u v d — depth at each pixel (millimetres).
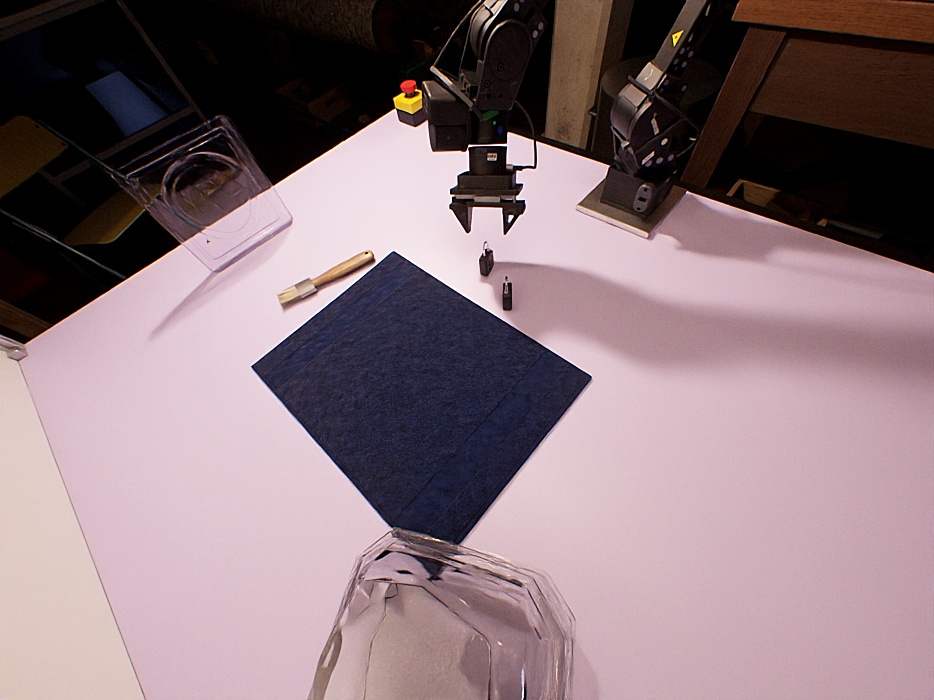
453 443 463
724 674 325
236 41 2566
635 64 1189
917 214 1451
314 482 464
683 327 513
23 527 413
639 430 446
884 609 334
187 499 473
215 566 426
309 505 449
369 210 747
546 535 400
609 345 513
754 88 785
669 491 407
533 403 477
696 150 943
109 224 1368
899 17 600
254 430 514
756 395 450
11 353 634
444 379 513
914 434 405
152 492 485
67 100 2252
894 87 666
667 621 349
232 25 2511
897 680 309
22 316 983
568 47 1370
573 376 490
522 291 584
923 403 421
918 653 316
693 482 408
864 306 494
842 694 309
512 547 398
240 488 472
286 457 486
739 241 581
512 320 557
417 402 500
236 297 662
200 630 394
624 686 329
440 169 791
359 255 654
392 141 879
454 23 3165
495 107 424
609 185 618
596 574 375
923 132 681
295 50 3314
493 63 386
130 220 1359
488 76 395
